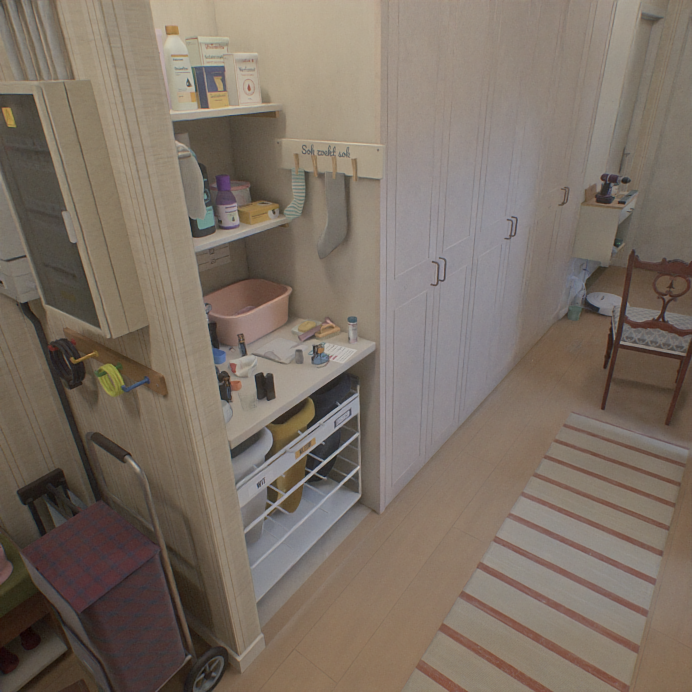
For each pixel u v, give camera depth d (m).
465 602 1.924
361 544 2.177
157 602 1.414
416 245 1.920
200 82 1.558
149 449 1.482
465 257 2.303
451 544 2.163
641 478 2.467
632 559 2.070
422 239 1.944
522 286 3.066
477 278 2.482
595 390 3.145
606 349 3.309
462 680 1.682
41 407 1.818
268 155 1.888
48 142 0.930
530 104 2.425
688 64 4.195
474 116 2.012
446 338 2.377
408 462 2.410
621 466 2.543
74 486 2.004
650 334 2.780
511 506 2.340
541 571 2.032
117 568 1.310
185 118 1.470
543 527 2.223
